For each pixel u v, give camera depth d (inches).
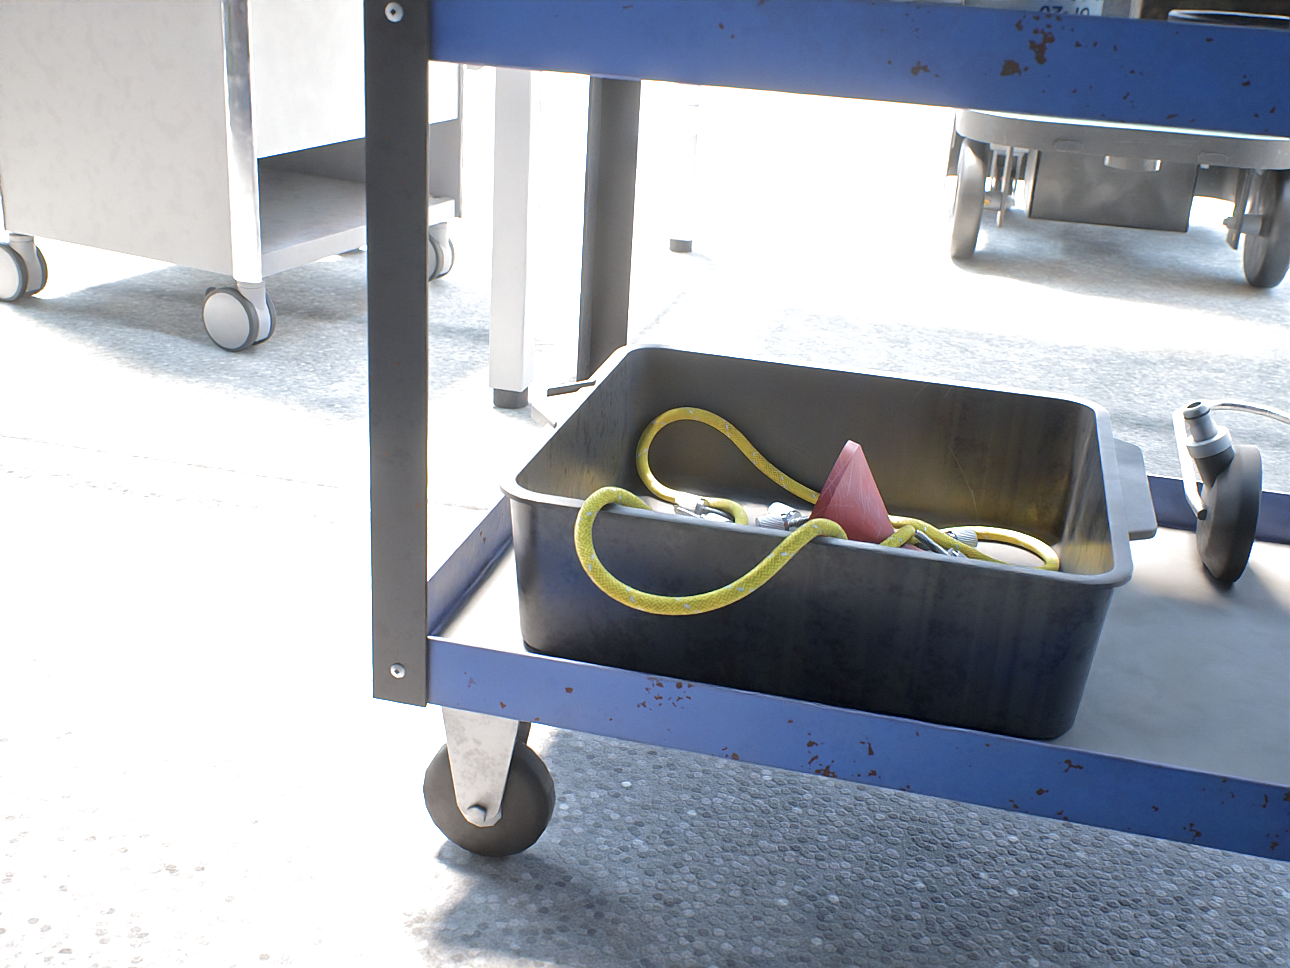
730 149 123.61
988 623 28.63
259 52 60.25
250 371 62.69
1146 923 31.84
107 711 37.27
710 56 23.95
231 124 60.55
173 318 69.20
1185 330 77.82
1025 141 83.87
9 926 29.66
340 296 74.42
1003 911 31.93
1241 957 30.99
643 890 31.88
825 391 39.36
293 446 54.92
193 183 62.71
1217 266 92.65
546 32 24.46
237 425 56.62
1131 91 22.62
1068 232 99.79
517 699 29.33
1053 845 34.29
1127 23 22.29
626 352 39.41
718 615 30.07
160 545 46.40
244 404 58.85
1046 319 78.27
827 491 32.88
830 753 28.04
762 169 115.60
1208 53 22.17
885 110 152.13
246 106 60.08
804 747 28.13
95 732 36.35
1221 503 36.12
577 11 24.21
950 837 34.35
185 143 62.21
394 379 27.29
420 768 35.71
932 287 83.34
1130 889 32.92
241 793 34.33
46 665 39.19
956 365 69.52
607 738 37.45
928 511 39.63
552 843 33.24
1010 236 97.48
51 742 35.84
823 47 23.48
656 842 33.50
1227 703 31.55
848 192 108.69
